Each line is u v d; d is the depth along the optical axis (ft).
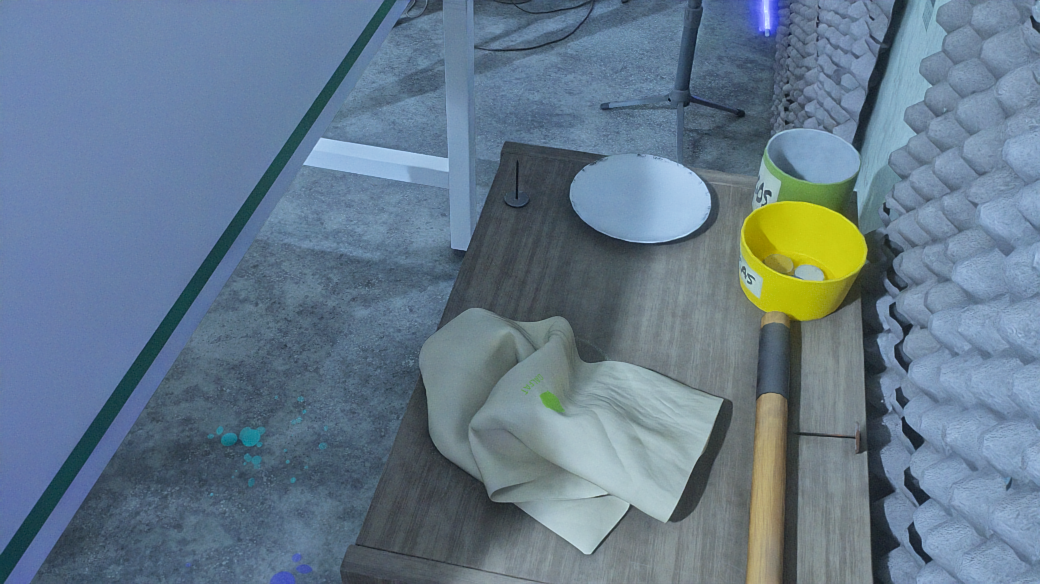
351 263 6.949
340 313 6.601
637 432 2.455
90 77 2.292
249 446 5.816
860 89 4.258
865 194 4.240
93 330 2.485
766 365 2.713
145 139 2.563
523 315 2.929
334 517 5.487
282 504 5.540
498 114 8.277
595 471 2.390
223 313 6.578
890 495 2.602
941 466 2.211
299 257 6.981
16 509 2.307
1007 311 1.879
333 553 5.329
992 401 1.974
